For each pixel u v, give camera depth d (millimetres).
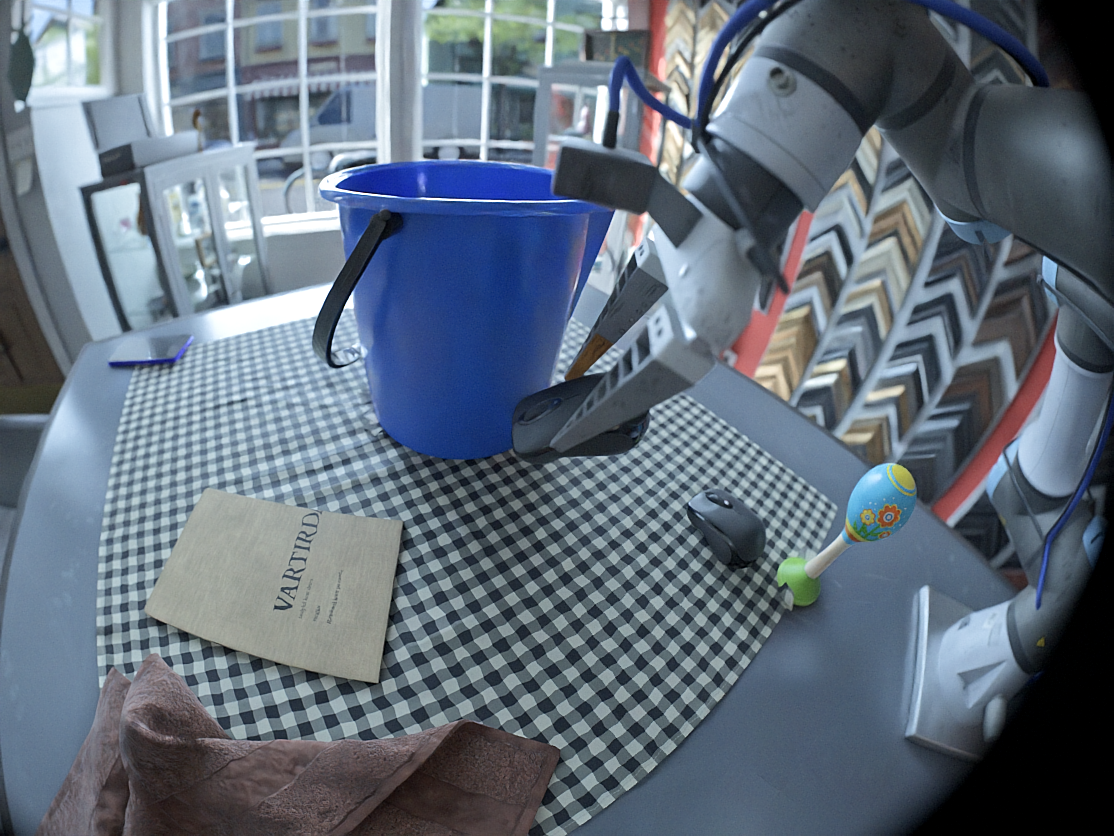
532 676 209
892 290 804
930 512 238
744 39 93
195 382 483
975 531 384
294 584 261
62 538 239
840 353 1047
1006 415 363
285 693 185
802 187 106
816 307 1155
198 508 308
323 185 297
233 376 501
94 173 1218
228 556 272
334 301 277
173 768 97
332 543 300
